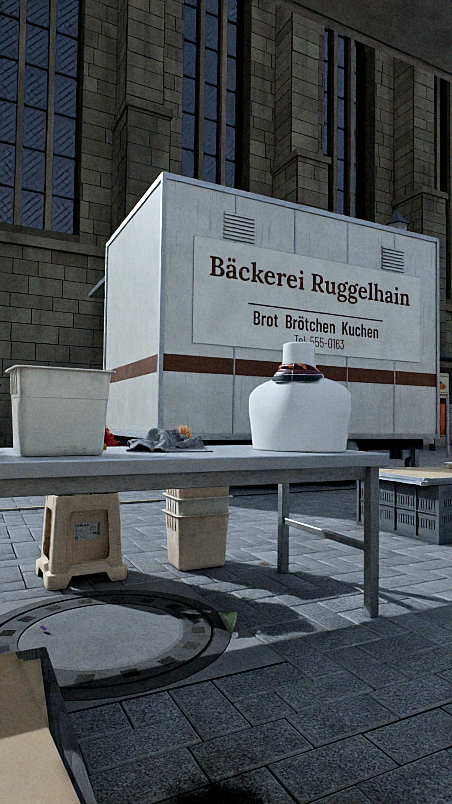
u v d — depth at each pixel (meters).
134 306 4.846
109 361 5.665
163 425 4.131
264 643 1.438
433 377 5.526
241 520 3.196
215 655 1.350
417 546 2.579
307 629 1.528
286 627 1.542
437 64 0.139
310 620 1.611
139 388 4.626
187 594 1.825
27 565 2.153
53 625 1.535
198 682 1.220
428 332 5.517
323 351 4.862
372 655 1.367
